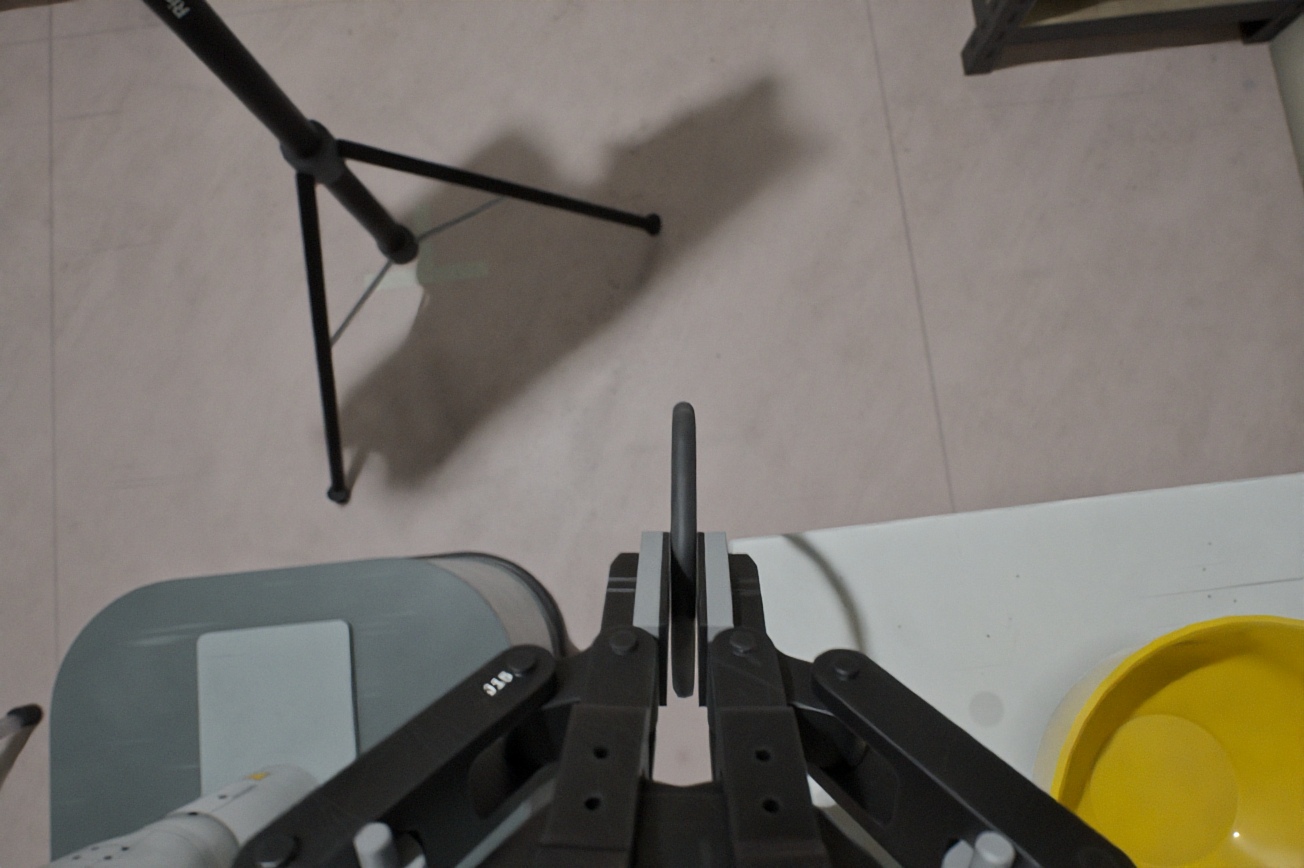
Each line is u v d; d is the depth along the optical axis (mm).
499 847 112
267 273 1130
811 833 106
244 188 1147
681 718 1040
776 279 1113
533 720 140
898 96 1145
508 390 1101
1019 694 323
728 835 111
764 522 1070
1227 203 1115
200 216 1143
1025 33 1062
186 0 550
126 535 1085
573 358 1104
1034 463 1073
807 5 1167
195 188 1149
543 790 905
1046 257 1110
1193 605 326
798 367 1096
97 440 1104
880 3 1165
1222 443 1071
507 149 1147
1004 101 1141
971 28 1157
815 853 101
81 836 747
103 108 1169
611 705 133
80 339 1123
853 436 1083
